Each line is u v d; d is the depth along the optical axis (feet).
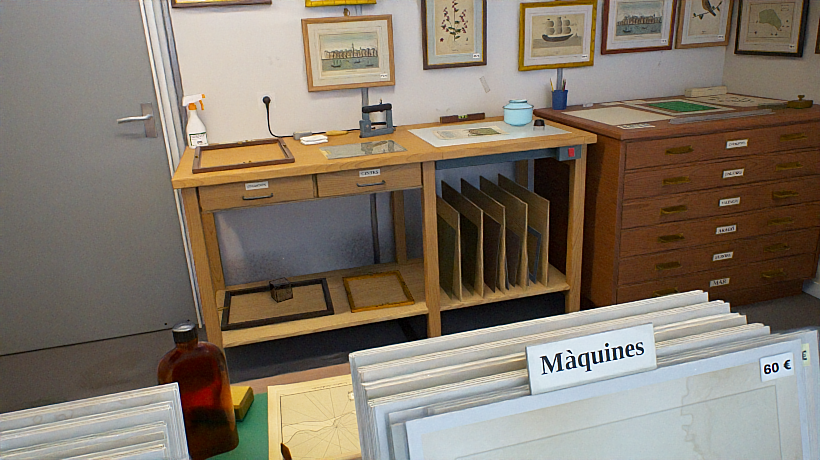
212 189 7.106
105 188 8.746
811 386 1.572
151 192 8.927
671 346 1.500
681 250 8.638
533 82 9.962
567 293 9.017
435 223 8.017
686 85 10.724
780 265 9.211
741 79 10.454
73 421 1.357
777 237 9.026
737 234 8.811
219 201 7.169
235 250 9.521
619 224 8.225
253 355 8.755
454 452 1.328
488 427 1.344
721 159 8.340
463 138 8.304
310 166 7.224
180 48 8.454
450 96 9.669
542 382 1.381
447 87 9.612
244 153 8.084
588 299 9.327
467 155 7.702
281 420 3.210
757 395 1.511
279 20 8.676
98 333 9.352
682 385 1.458
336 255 9.984
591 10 9.729
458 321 9.416
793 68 9.435
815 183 8.901
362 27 8.894
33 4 7.848
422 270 9.734
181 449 1.438
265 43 8.720
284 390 3.469
